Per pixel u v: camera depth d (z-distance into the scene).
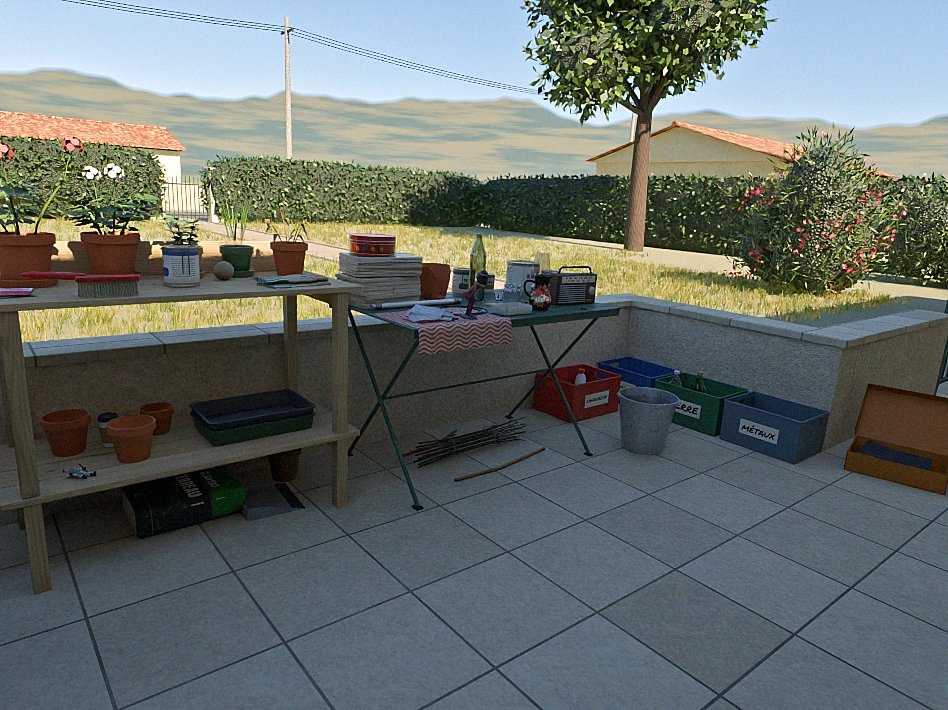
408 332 3.074
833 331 3.355
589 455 3.054
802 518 2.552
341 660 1.648
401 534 2.272
